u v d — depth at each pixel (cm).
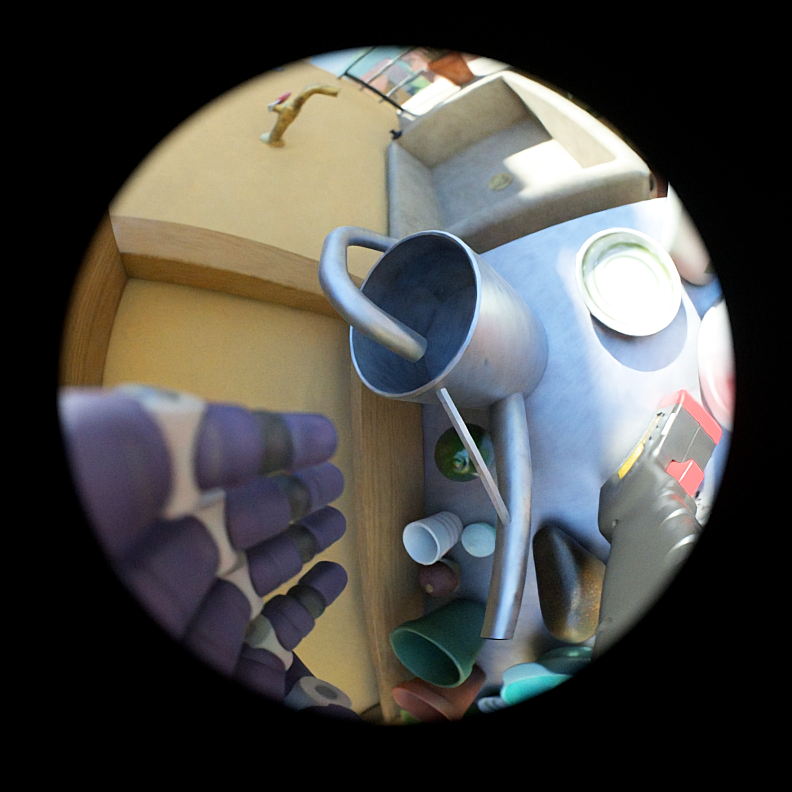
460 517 22.7
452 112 31.0
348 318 10.0
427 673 12.5
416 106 49.8
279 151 23.6
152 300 13.9
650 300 10.3
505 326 11.3
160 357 14.7
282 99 15.4
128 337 12.1
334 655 19.1
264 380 22.5
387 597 20.2
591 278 13.9
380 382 15.8
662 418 8.4
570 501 15.0
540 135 26.6
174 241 11.8
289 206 25.5
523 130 29.4
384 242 16.4
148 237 9.7
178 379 16.0
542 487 17.1
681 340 8.7
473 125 34.2
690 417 6.1
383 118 49.4
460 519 22.7
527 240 19.1
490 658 14.7
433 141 41.4
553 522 15.6
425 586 19.4
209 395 18.2
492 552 19.2
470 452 11.1
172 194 13.2
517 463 12.8
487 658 14.9
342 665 19.1
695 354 7.7
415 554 20.8
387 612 19.6
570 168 24.3
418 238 12.9
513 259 20.5
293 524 6.2
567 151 23.0
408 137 40.4
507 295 11.7
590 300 13.7
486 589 18.5
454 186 46.0
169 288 15.2
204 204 16.8
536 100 15.5
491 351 11.1
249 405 21.0
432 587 18.9
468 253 9.8
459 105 28.4
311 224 28.1
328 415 27.4
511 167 34.0
